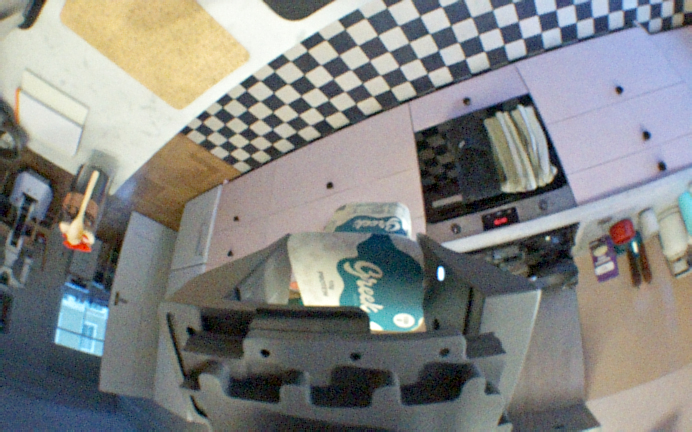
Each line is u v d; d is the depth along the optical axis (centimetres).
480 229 108.1
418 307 13.9
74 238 49.4
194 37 37.5
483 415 5.7
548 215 94.0
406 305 14.1
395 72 147.8
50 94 41.3
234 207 211.9
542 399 107.0
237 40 39.0
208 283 8.9
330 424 5.8
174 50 39.0
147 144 59.1
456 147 118.5
